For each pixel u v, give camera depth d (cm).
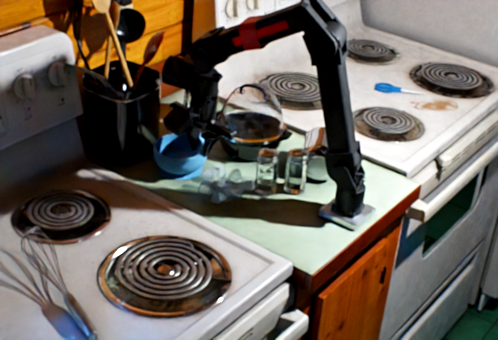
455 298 267.2
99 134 183.0
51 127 171.6
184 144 188.3
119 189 174.6
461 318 286.3
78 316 135.7
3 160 166.7
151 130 185.9
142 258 157.2
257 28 158.1
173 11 210.1
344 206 169.1
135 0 197.2
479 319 286.4
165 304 148.4
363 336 194.8
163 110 209.5
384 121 208.4
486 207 255.9
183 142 188.2
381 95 224.8
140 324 138.5
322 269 157.1
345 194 167.7
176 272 149.1
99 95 177.9
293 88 222.1
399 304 217.7
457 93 237.6
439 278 240.8
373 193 181.5
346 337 185.2
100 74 186.1
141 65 177.3
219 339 142.0
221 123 175.7
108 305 142.1
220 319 140.4
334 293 169.3
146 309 144.6
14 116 163.0
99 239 158.6
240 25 159.5
